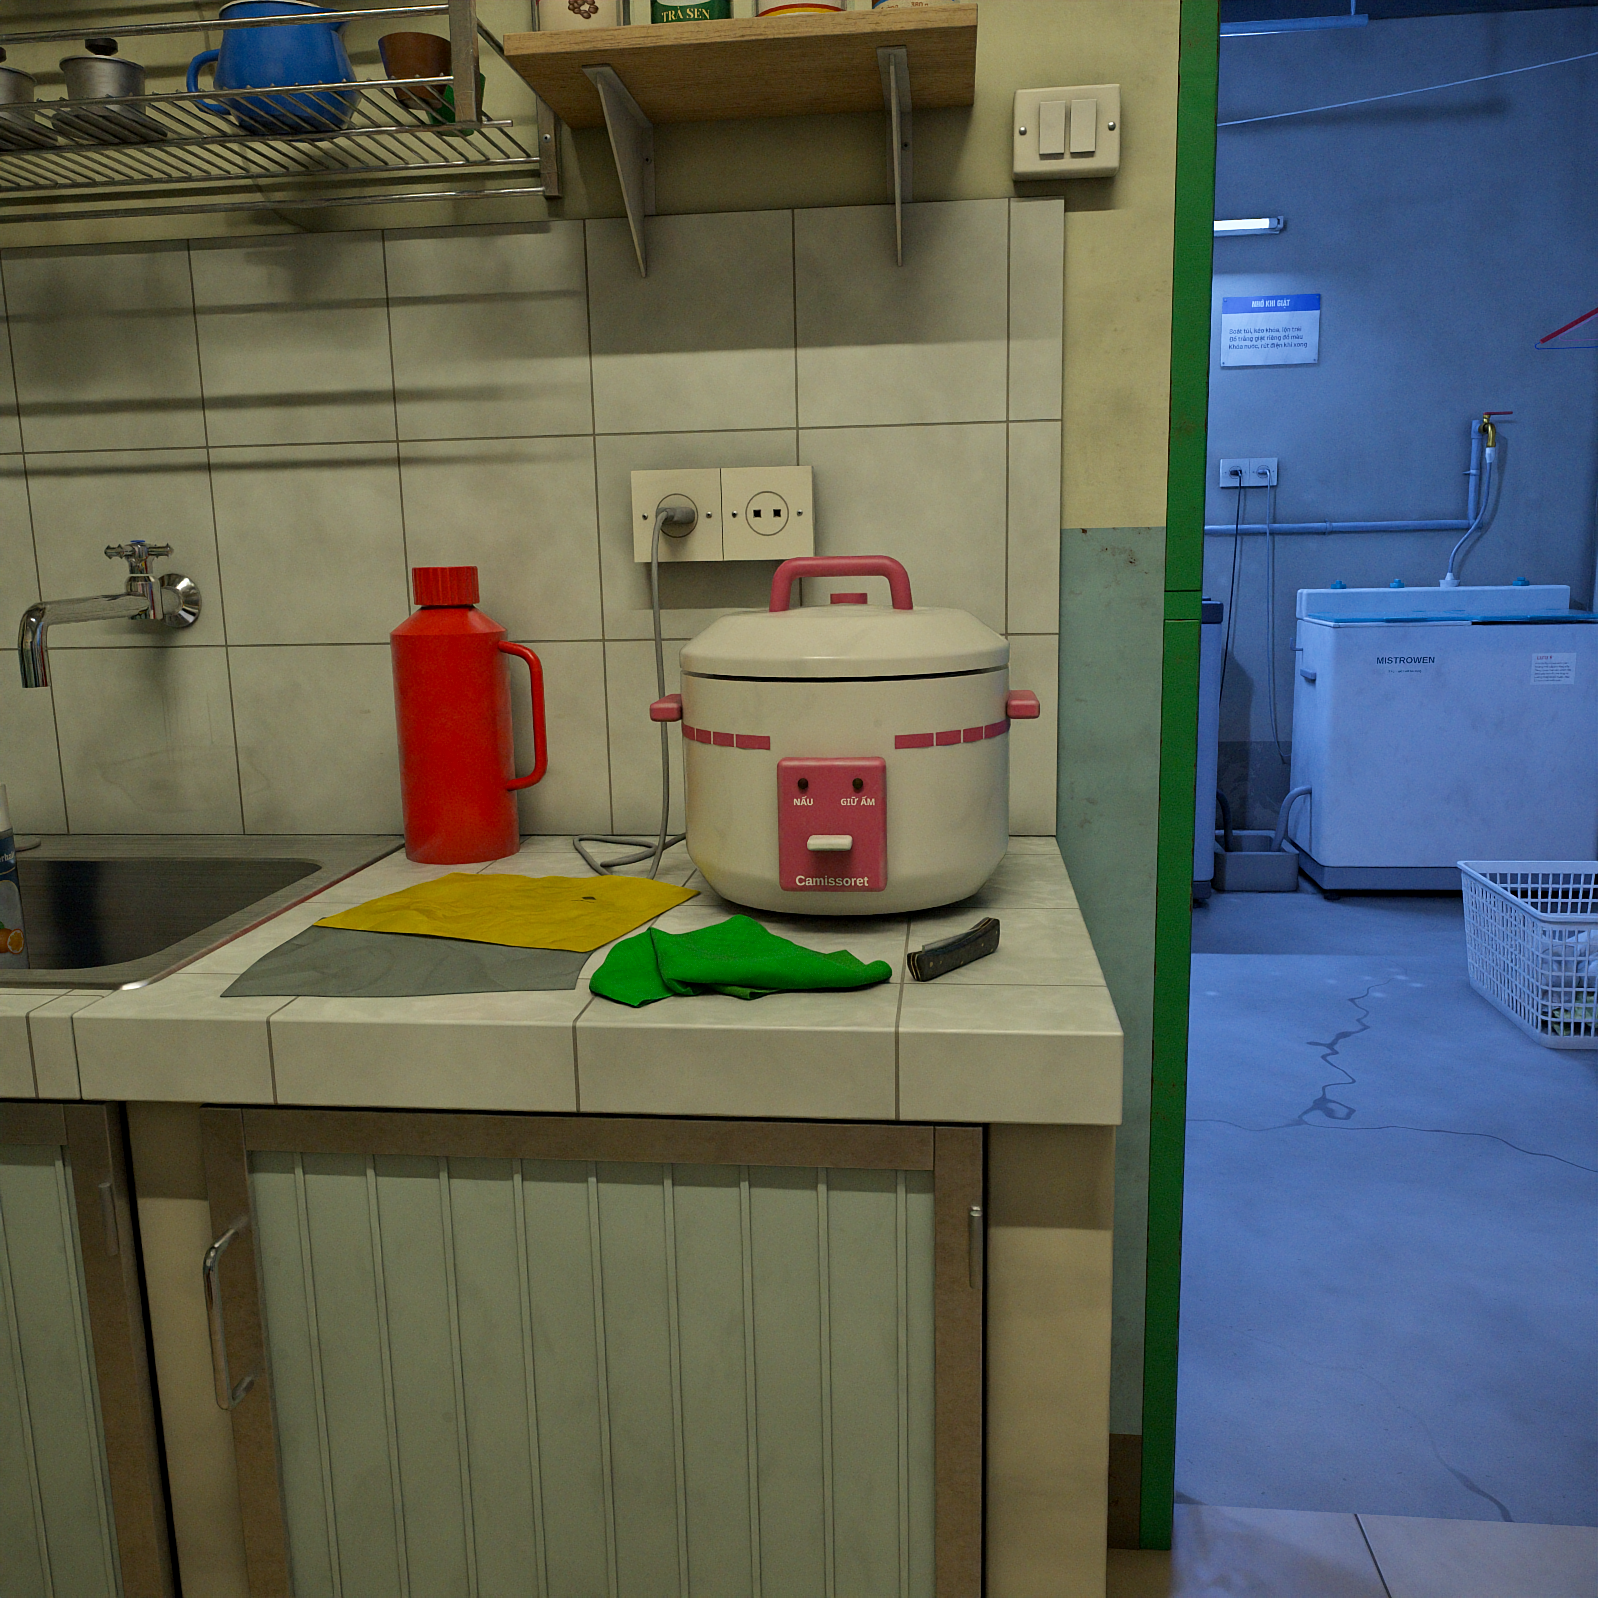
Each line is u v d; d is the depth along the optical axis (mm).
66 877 1379
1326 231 4366
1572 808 4092
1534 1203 2297
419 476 1389
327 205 1324
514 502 1383
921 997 899
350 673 1435
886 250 1300
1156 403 1307
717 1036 855
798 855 1027
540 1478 951
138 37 1350
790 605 1371
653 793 1422
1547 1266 2098
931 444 1328
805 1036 849
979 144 1283
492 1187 915
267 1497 971
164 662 1456
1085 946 1004
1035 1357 903
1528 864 3394
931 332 1309
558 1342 930
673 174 1318
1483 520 4470
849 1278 898
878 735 1021
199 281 1378
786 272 1314
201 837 1453
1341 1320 1966
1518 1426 1724
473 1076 879
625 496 1370
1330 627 4108
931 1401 907
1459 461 4446
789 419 1339
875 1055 846
